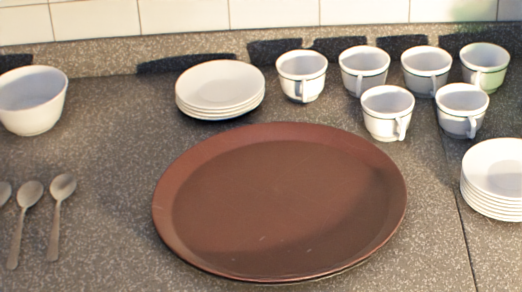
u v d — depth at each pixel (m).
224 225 1.446
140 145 1.595
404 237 1.456
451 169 1.572
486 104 1.594
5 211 1.473
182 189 1.502
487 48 1.731
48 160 1.563
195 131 1.624
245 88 1.665
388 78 1.749
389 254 1.430
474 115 1.585
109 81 1.727
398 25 1.743
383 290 1.379
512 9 1.751
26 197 1.495
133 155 1.576
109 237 1.438
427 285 1.388
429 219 1.486
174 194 1.492
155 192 1.468
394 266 1.413
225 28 1.716
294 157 1.564
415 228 1.471
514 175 1.492
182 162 1.529
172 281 1.378
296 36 1.733
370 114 1.575
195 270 1.395
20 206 1.482
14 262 1.385
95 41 1.691
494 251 1.442
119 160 1.566
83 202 1.492
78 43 1.688
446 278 1.399
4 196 1.495
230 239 1.425
